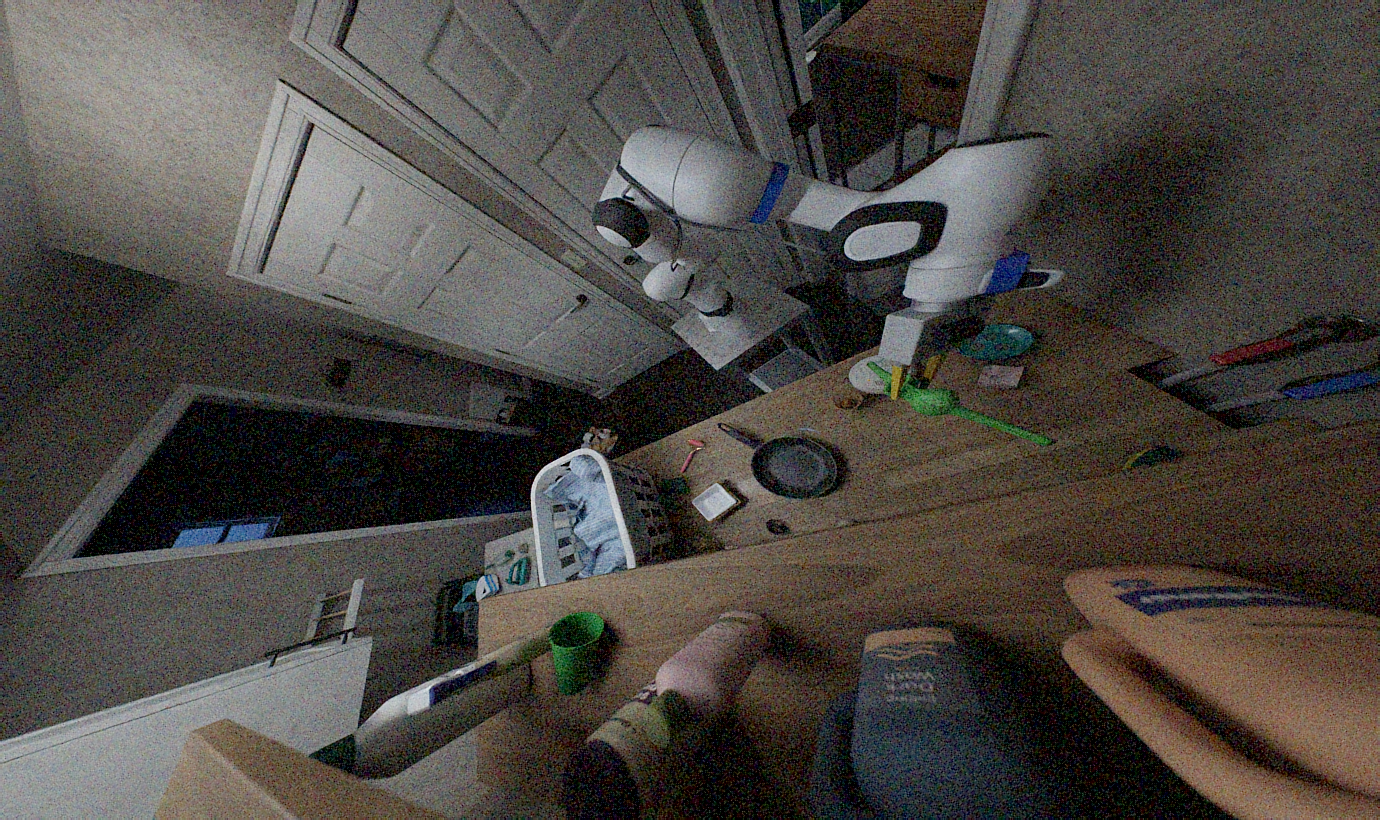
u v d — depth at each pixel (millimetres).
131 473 1371
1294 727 109
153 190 918
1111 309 522
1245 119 289
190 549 1356
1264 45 256
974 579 280
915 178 298
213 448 3493
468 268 1387
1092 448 506
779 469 781
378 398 2358
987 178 265
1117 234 437
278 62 763
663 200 407
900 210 303
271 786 200
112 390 1484
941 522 304
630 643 454
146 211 957
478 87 884
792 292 2046
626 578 495
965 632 266
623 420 2595
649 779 261
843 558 340
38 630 1053
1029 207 276
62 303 1152
